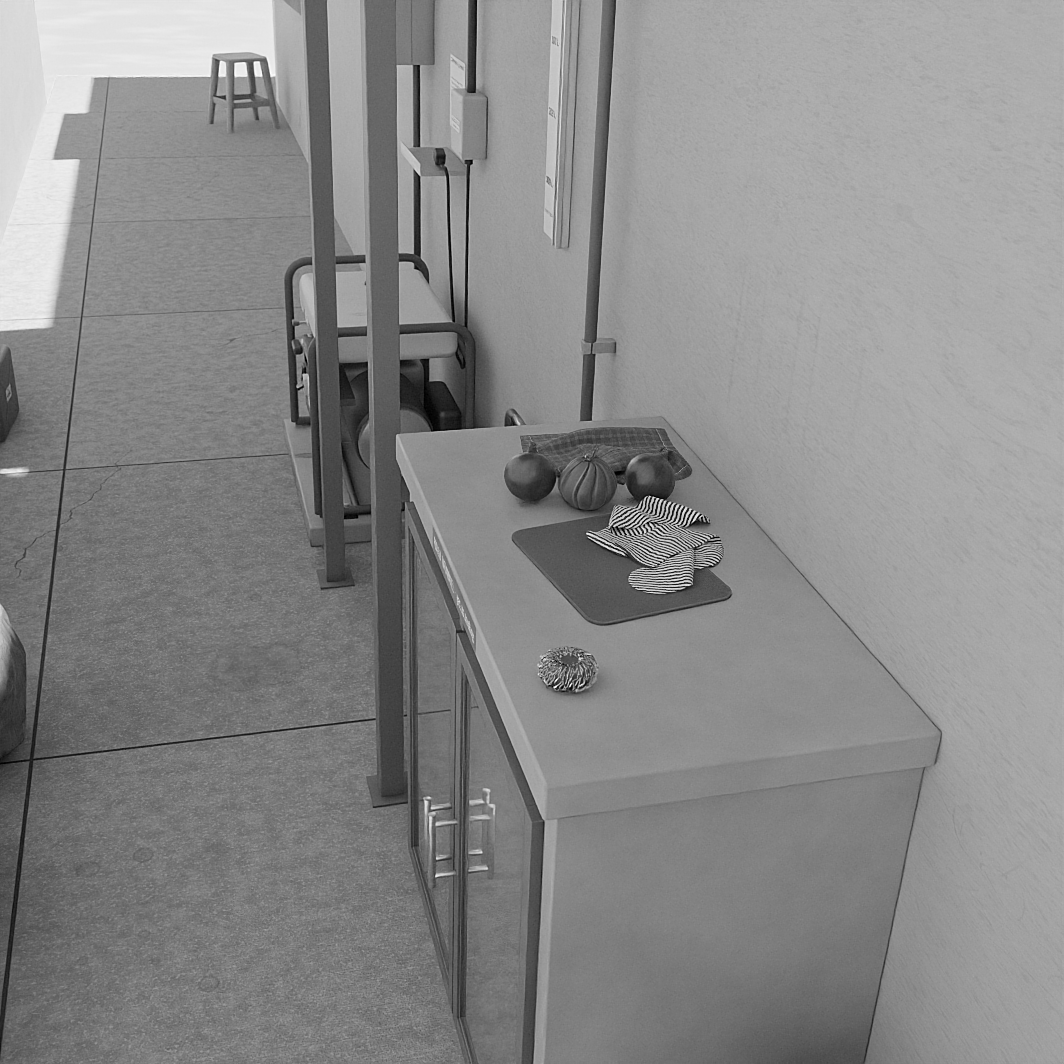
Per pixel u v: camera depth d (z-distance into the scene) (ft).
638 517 6.569
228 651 10.725
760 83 6.232
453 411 12.546
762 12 6.149
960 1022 5.206
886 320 5.301
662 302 7.743
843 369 5.682
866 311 5.450
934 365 4.990
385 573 8.376
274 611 11.299
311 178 10.160
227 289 19.131
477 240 12.327
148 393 15.528
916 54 4.930
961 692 4.999
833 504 5.876
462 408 13.661
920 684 5.284
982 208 4.610
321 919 8.120
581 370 9.442
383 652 8.631
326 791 9.205
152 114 30.483
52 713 9.896
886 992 5.781
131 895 8.245
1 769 9.292
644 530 6.494
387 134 7.184
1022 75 4.335
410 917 8.162
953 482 4.932
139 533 12.456
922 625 5.231
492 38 11.132
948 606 5.036
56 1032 7.292
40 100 29.651
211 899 8.238
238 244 21.218
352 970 7.765
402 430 12.399
